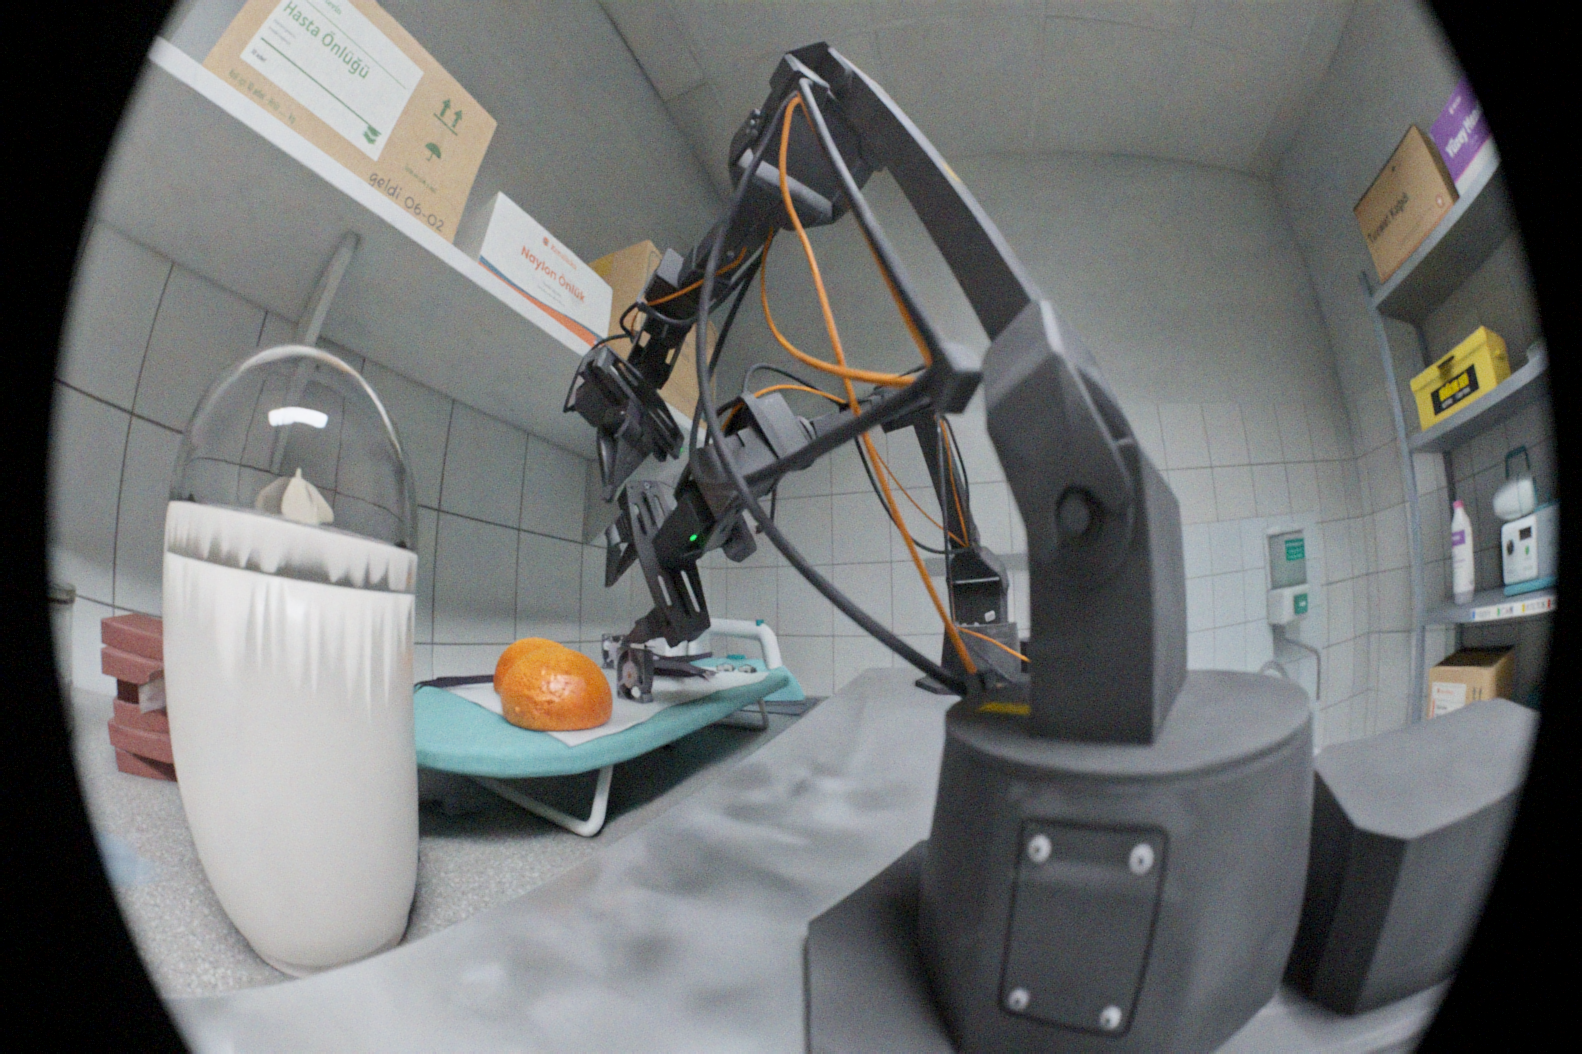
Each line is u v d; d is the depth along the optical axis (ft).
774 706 2.814
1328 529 2.967
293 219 0.692
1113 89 3.562
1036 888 0.239
